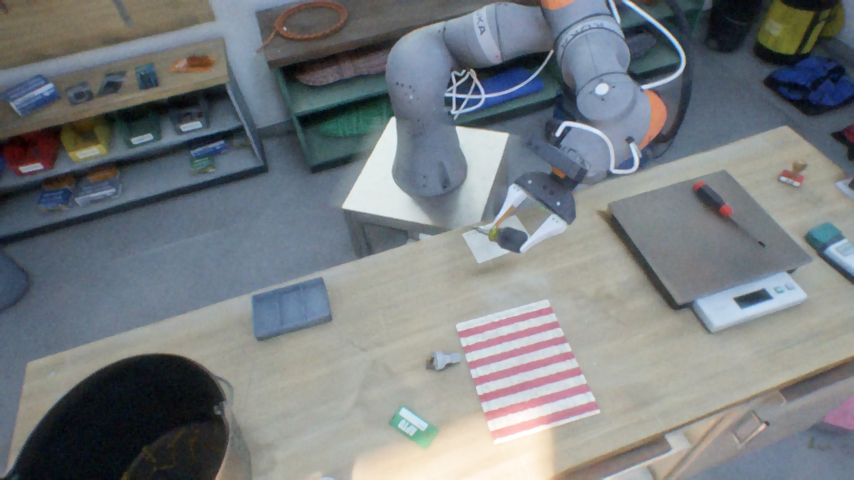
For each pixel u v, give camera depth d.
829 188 1.328
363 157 2.866
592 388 1.045
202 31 2.520
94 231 2.682
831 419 1.723
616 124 0.899
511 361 1.089
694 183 1.284
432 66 1.310
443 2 2.427
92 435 0.932
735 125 2.822
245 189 2.796
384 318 1.185
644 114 0.903
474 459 0.976
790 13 2.911
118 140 2.541
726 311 1.087
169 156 2.856
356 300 1.222
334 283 1.258
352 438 1.018
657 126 0.935
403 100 1.340
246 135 2.838
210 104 2.674
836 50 3.139
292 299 1.234
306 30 2.358
